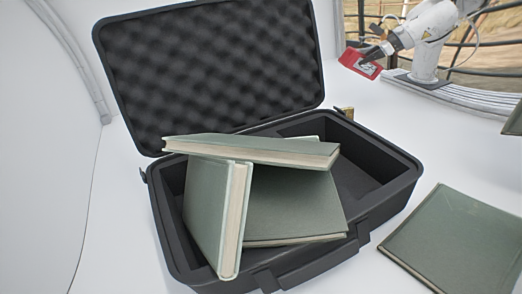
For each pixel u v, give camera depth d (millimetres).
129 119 378
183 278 222
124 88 353
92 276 327
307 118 506
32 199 319
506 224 305
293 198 293
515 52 3845
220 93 431
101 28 294
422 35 504
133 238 392
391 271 287
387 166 388
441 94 694
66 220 368
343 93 839
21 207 298
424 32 497
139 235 398
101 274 328
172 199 415
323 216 262
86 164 563
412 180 305
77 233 382
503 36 5200
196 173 327
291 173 335
